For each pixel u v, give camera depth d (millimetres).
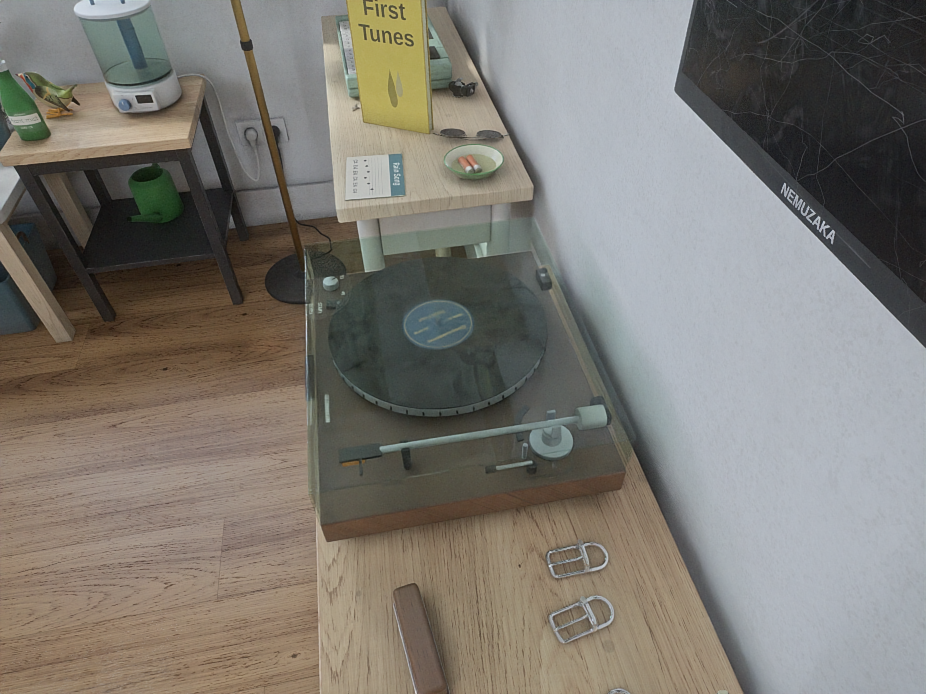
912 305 293
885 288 307
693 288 645
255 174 2146
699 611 674
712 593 704
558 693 620
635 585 695
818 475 491
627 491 778
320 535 742
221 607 1306
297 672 1216
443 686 591
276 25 1837
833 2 313
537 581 700
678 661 640
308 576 1350
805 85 340
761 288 530
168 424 1641
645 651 647
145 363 1795
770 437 548
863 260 318
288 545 1401
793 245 481
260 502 1477
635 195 753
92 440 1608
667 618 670
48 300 1758
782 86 359
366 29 1159
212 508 1468
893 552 425
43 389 1731
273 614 1295
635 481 788
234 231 2242
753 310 546
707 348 635
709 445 661
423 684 591
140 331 1888
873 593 450
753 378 561
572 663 640
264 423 1640
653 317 753
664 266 704
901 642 430
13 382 1751
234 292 1929
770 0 358
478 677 631
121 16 1487
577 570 704
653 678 629
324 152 2138
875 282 313
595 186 880
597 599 682
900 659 433
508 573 706
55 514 1462
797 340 493
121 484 1516
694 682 626
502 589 694
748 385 571
